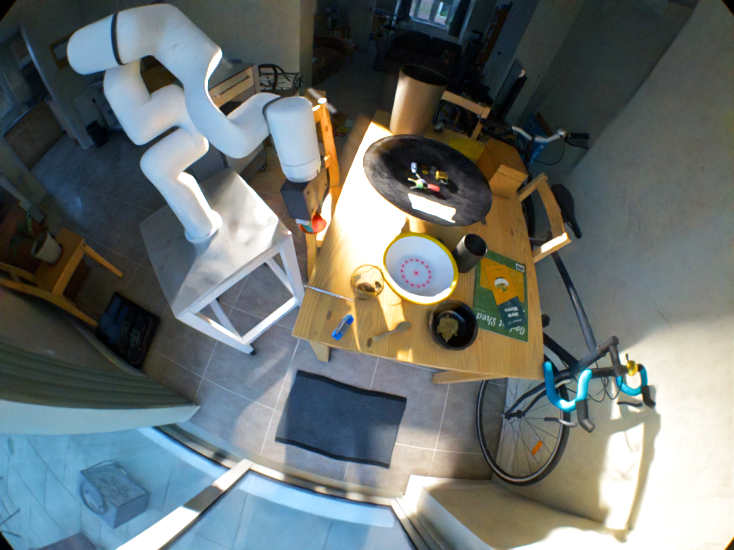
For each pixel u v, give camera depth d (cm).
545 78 179.4
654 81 42.9
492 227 80.7
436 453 106.2
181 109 35.0
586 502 44.6
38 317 51.1
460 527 50.5
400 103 81.7
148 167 35.7
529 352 60.9
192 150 42.1
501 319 63.8
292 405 107.7
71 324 81.7
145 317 104.1
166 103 31.4
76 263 77.6
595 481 47.0
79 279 103.2
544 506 59.0
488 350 59.5
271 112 29.4
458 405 119.8
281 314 107.9
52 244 63.3
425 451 106.2
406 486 96.2
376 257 66.9
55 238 73.5
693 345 32.3
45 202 123.1
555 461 55.7
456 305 59.5
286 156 36.1
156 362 101.4
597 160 92.6
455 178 83.8
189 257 58.9
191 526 31.0
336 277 62.3
